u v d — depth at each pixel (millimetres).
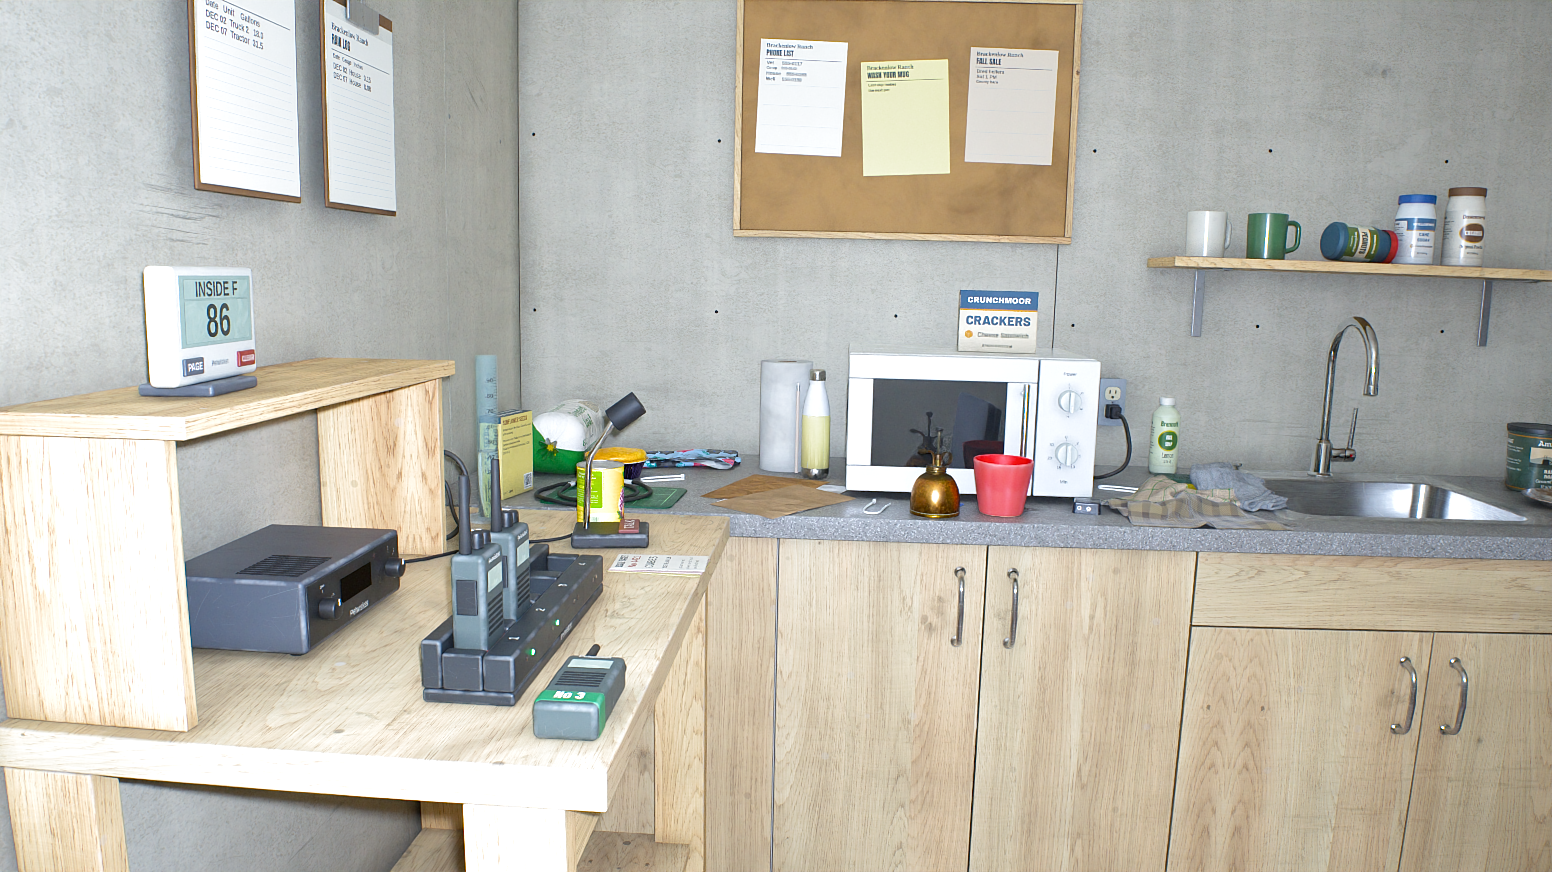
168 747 862
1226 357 2310
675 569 1419
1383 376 2297
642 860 1767
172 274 923
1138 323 2310
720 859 1930
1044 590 1818
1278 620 1804
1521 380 2280
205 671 1020
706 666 1796
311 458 1449
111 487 850
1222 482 1968
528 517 1725
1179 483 1848
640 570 1416
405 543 1475
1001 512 1804
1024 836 1890
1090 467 1908
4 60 866
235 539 1263
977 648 1841
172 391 969
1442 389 2294
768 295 2346
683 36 2269
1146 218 2275
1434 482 2213
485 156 2116
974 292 2012
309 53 1396
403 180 1724
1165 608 1811
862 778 1890
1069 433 1901
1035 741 1861
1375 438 2319
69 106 950
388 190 1599
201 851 1195
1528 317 2259
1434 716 1815
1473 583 1775
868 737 1877
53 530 859
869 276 2327
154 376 932
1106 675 1836
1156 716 1842
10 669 882
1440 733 1819
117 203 1026
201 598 1054
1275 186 2248
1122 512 1842
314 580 1071
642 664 1081
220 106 1147
